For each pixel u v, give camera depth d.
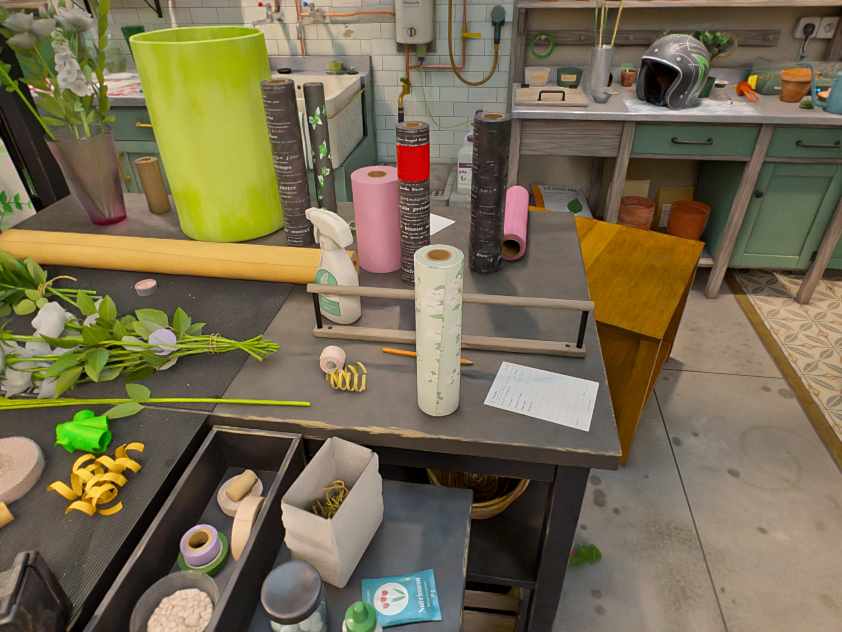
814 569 1.491
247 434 0.759
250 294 1.049
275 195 1.251
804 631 1.358
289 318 0.982
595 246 1.969
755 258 2.512
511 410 0.776
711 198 2.668
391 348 0.902
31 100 1.420
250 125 1.134
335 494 0.714
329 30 2.783
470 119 2.923
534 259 1.149
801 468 1.777
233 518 0.732
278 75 2.779
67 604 0.537
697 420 1.964
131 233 1.293
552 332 0.931
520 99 2.362
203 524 0.690
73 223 1.348
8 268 1.036
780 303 2.587
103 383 0.839
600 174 2.922
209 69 1.044
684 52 2.103
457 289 0.663
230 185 1.164
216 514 0.738
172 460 0.708
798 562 1.509
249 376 0.850
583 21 2.600
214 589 0.651
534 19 2.627
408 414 0.774
